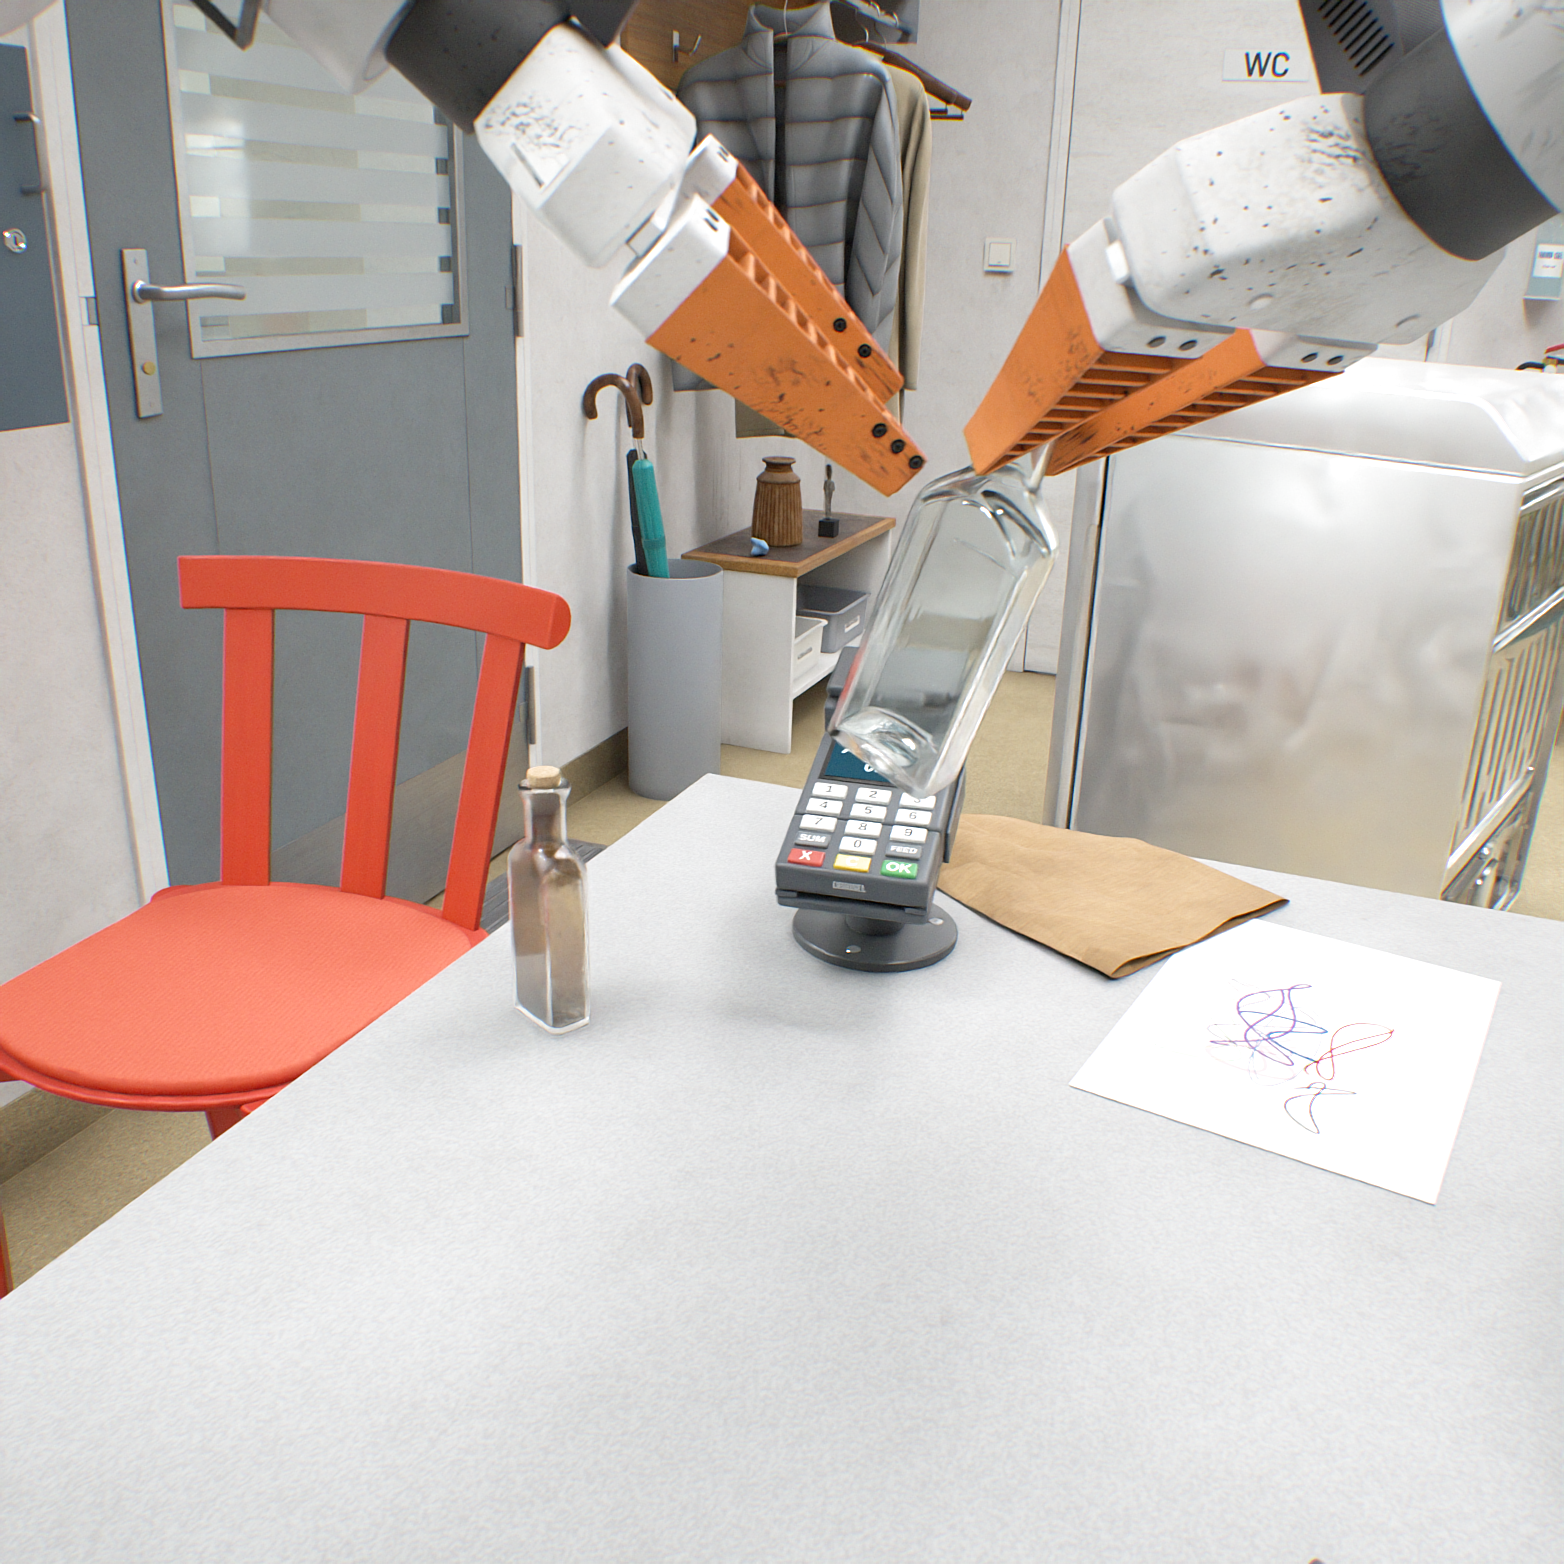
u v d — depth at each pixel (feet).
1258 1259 1.831
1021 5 11.312
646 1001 2.424
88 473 5.467
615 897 2.804
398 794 7.757
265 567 5.004
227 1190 1.902
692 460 10.603
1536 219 0.991
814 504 13.164
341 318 10.217
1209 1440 1.541
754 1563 1.380
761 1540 1.406
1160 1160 2.033
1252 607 6.527
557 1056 2.251
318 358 6.592
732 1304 1.731
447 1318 1.690
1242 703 6.681
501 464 8.176
